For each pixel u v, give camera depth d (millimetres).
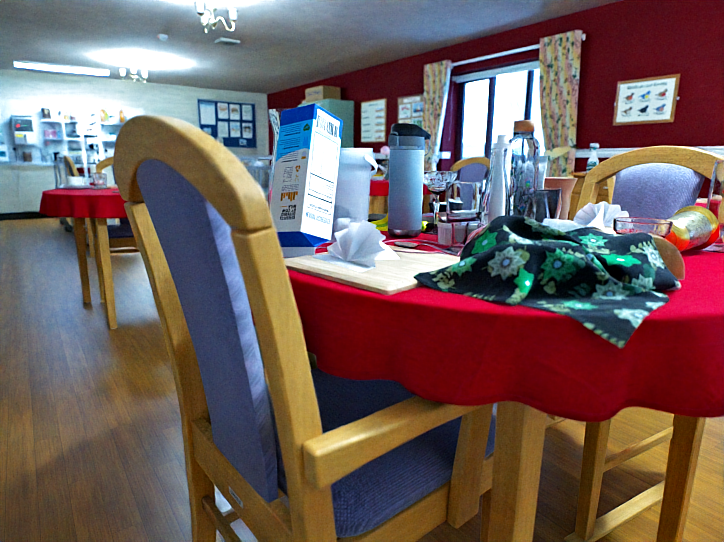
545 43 4674
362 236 766
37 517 1250
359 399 883
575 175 4392
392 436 564
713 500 1328
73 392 1926
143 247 774
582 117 4608
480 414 692
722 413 554
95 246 3073
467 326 565
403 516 681
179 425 1690
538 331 549
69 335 2555
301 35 5427
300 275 726
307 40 5648
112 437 1614
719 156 1260
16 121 7566
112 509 1280
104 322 2764
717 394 550
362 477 682
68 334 2570
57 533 1197
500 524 670
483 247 674
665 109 4009
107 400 1863
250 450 662
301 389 511
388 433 559
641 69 4131
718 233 917
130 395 1904
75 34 5439
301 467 531
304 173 805
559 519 1253
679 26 3863
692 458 1052
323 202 838
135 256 4688
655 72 4046
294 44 5843
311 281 692
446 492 743
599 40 4390
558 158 4768
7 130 7686
